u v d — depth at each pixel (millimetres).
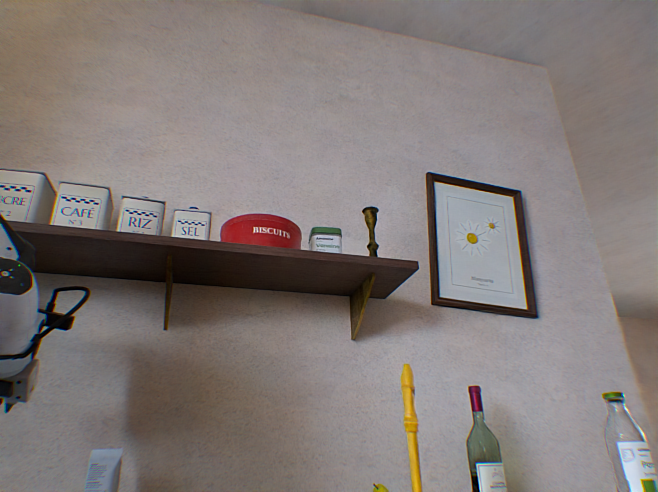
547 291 1496
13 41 1353
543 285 1502
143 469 1011
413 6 1704
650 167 2643
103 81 1378
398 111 1645
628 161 2587
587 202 2975
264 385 1149
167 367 1107
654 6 1723
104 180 1255
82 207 1062
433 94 1727
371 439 1164
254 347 1180
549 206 1652
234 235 1093
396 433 1186
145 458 1021
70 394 1032
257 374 1155
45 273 1120
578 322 1479
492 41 1850
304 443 1119
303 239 1341
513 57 1923
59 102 1313
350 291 1268
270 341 1197
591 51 1903
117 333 1109
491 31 1807
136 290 1160
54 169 1231
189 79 1463
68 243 980
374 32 1780
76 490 966
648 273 4074
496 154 1687
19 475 951
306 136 1494
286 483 1074
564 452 1287
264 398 1137
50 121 1283
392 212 1462
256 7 1669
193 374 1116
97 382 1056
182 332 1149
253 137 1438
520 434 1274
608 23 1785
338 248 1208
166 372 1102
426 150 1605
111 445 1014
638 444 1051
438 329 1338
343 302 1294
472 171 1622
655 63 1966
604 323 1505
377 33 1782
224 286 1217
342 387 1198
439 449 1199
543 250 1562
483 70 1859
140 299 1154
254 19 1642
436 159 1601
